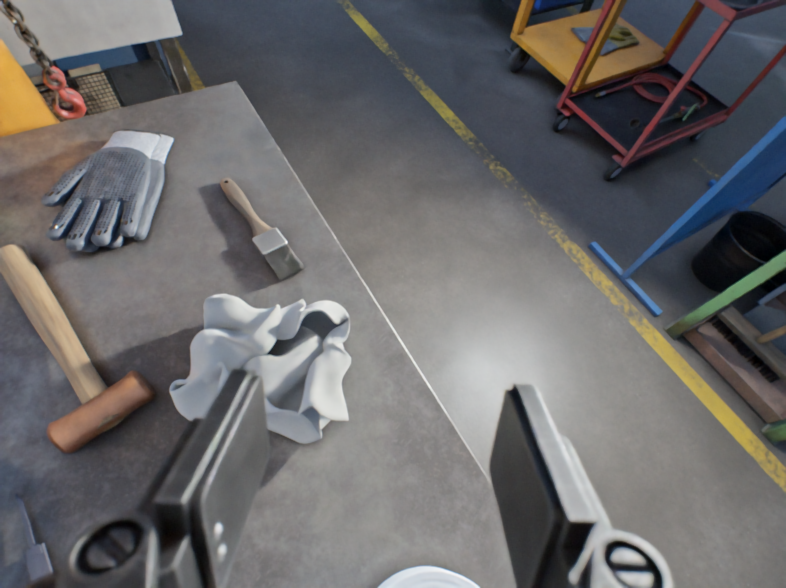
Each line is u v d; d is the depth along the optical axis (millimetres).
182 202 665
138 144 678
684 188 2122
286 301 596
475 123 2211
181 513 72
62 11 981
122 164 645
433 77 2377
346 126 2097
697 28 2992
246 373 103
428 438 521
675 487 1379
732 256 1646
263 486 476
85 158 643
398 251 1744
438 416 536
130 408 480
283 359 500
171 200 665
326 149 2001
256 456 106
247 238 643
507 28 2727
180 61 1214
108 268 594
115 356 533
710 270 1758
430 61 2452
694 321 1552
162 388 519
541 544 80
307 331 543
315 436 491
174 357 540
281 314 540
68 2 974
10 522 436
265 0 2600
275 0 2612
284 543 451
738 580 1262
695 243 1939
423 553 459
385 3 2728
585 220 1941
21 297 531
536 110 2321
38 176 662
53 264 588
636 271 1820
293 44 2399
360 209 1836
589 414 1475
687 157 2249
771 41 3008
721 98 2570
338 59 2371
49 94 1474
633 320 1691
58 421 455
